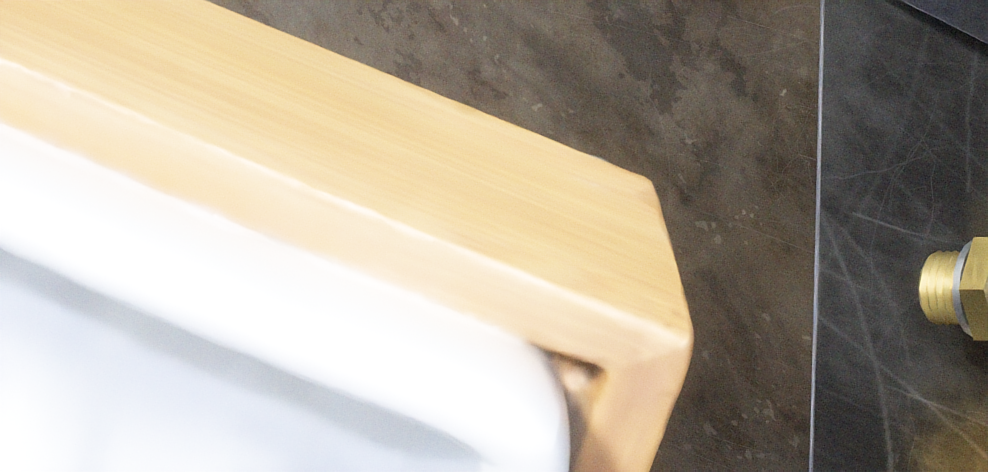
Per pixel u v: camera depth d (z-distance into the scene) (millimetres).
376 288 229
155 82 237
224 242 228
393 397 219
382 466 261
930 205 550
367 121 246
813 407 600
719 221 1901
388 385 219
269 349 220
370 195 229
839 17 542
